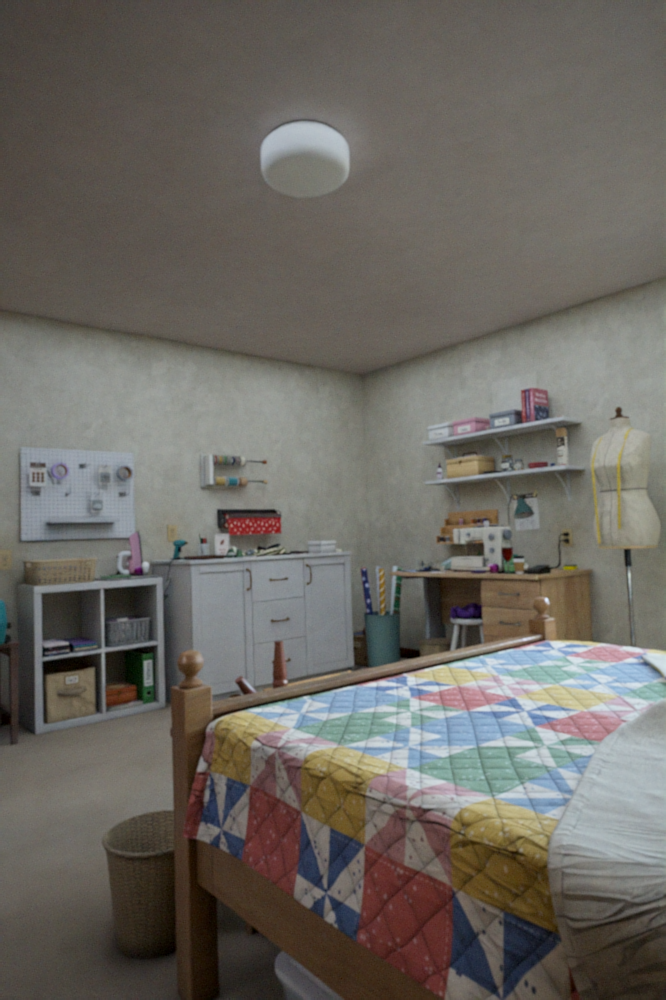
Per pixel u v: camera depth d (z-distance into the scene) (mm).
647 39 1933
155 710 3970
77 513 4102
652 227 3148
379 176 2609
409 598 5324
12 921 1781
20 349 3973
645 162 2584
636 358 3904
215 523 4745
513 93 2147
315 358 5212
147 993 1475
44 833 2320
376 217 2943
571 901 731
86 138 2299
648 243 3325
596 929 702
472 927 872
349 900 1046
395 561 5451
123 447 4343
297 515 5222
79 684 3731
